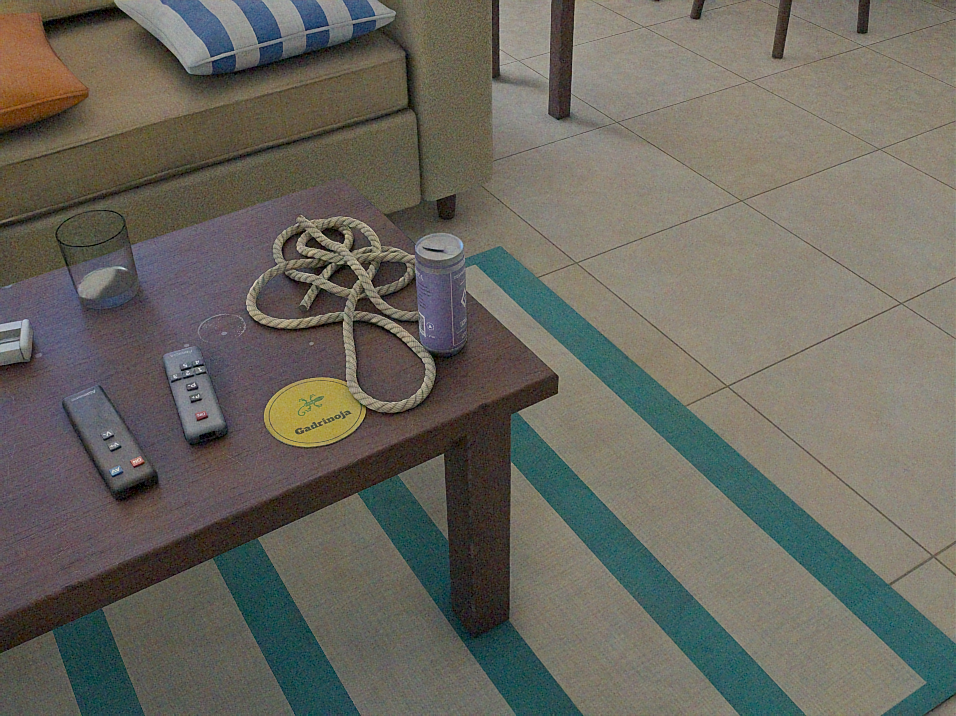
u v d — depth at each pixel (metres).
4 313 1.222
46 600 0.896
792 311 1.942
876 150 2.427
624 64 2.826
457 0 1.855
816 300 1.968
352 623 1.407
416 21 1.846
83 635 1.396
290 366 1.135
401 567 1.481
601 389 1.772
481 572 1.303
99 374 1.130
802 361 1.828
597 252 2.108
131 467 0.992
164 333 1.185
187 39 1.722
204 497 0.985
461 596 1.362
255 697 1.319
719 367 1.819
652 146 2.456
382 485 1.607
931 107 2.602
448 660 1.358
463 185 2.102
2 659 1.366
